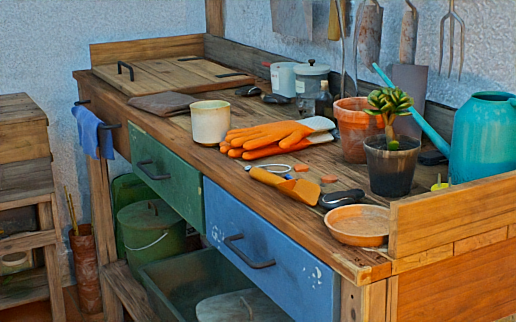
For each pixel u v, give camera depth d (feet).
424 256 2.965
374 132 3.917
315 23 5.835
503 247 3.228
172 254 6.870
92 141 5.867
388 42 5.019
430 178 3.782
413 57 4.429
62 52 7.770
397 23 4.894
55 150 8.043
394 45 4.965
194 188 4.310
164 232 6.672
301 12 5.551
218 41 7.022
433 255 2.991
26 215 6.958
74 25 7.752
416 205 2.854
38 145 6.745
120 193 7.943
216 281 6.855
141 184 8.016
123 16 7.995
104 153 5.921
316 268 3.095
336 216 3.238
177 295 6.664
